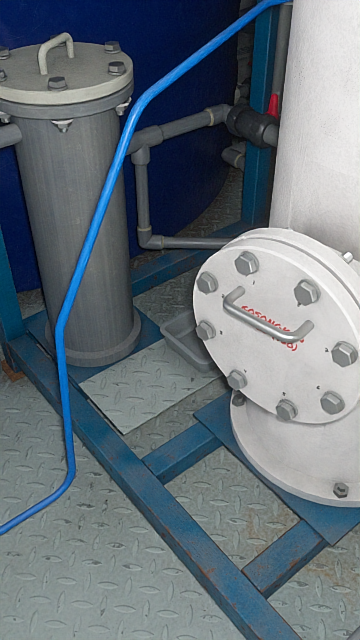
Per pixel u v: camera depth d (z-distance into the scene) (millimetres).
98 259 908
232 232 1360
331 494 823
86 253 610
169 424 1057
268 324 552
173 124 1030
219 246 1132
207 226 1546
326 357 567
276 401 653
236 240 602
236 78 1566
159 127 1014
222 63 1403
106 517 921
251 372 657
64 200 831
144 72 1174
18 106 728
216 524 911
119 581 846
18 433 1043
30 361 1050
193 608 817
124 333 1041
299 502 834
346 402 580
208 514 924
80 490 957
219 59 1378
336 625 800
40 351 1069
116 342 1035
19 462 998
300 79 561
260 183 1316
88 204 843
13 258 1265
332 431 775
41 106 724
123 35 1099
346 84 514
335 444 789
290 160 614
